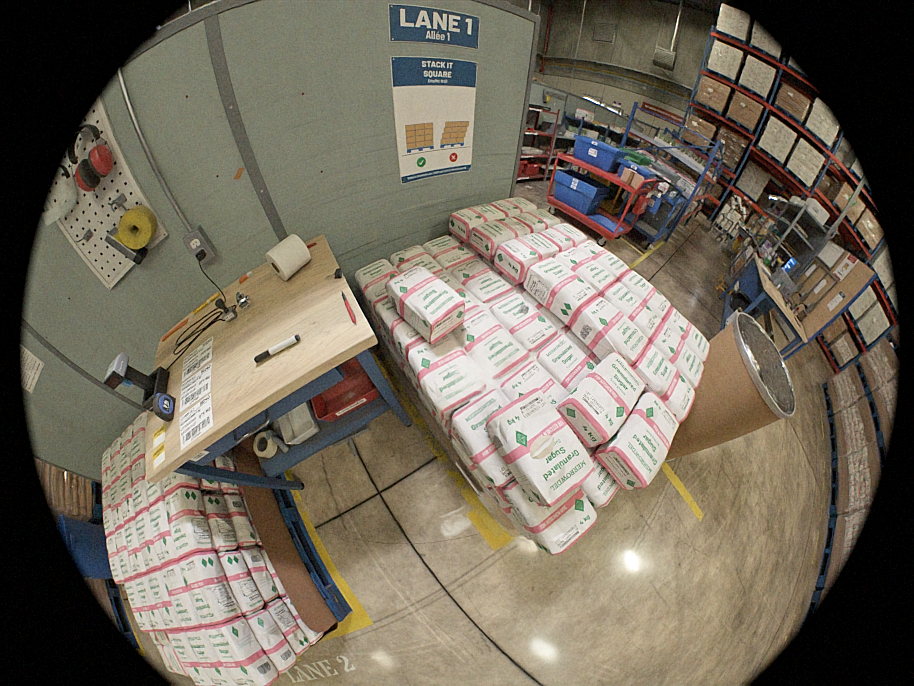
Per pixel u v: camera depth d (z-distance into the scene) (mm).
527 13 338
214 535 390
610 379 530
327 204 696
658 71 3481
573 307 687
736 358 589
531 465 427
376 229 909
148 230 252
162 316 456
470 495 1081
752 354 528
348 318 533
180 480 384
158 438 299
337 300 565
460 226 947
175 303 482
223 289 603
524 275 817
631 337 610
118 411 373
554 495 395
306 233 723
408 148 703
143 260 306
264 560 528
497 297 835
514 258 790
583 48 4861
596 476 499
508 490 507
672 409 499
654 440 439
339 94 420
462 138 777
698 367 559
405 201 888
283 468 822
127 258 245
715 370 706
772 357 528
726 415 637
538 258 798
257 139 377
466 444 571
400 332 729
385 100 512
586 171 4034
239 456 764
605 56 4544
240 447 803
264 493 778
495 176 1035
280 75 270
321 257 672
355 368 1068
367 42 313
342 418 980
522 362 696
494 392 631
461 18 329
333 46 278
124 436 363
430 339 672
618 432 484
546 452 438
